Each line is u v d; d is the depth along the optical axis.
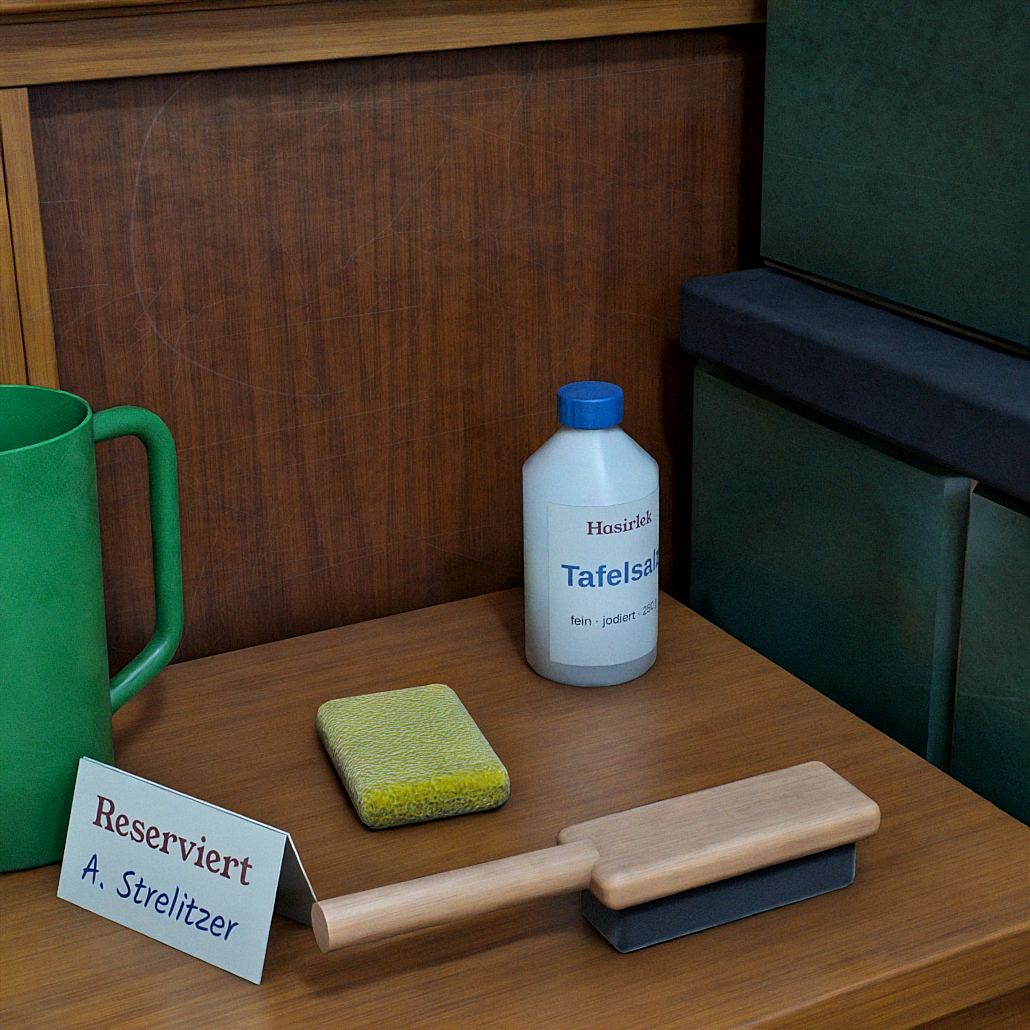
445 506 1.008
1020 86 0.807
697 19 0.970
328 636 0.965
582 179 0.986
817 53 0.931
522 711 0.883
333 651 0.948
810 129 0.946
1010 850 0.762
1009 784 0.838
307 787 0.820
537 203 0.978
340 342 0.949
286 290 0.927
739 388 0.967
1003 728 0.835
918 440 0.837
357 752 0.807
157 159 0.877
